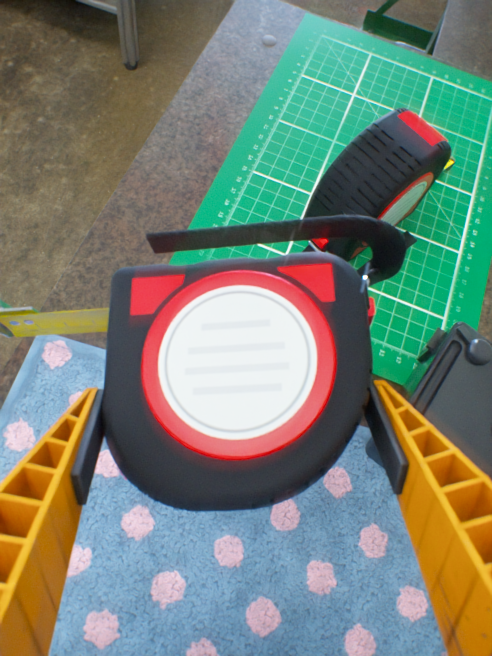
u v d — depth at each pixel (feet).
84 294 0.891
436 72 1.233
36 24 5.317
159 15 5.591
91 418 0.423
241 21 1.240
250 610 0.707
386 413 0.429
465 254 1.014
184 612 0.696
